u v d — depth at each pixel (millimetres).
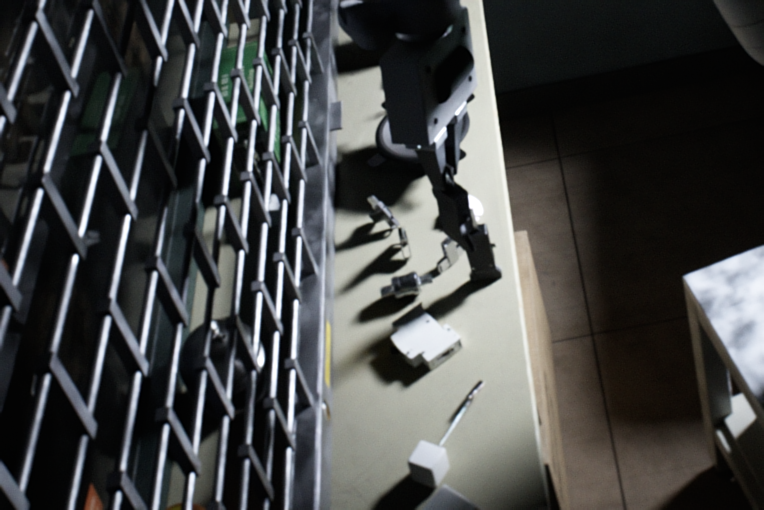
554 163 2608
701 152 2546
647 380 2148
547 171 2593
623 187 2514
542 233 2462
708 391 1847
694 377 2134
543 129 2694
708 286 1733
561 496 1867
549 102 2712
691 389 2117
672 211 2438
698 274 1753
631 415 2101
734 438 1857
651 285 2307
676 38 2653
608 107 2707
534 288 2077
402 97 1207
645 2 2597
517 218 2507
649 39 2650
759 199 2417
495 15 2591
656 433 2065
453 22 1220
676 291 2285
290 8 2185
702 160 2528
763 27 1374
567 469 2045
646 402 2115
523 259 2066
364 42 1182
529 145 2664
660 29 2638
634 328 2239
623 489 1998
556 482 1827
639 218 2441
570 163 2596
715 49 2676
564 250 2417
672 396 2114
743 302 1700
